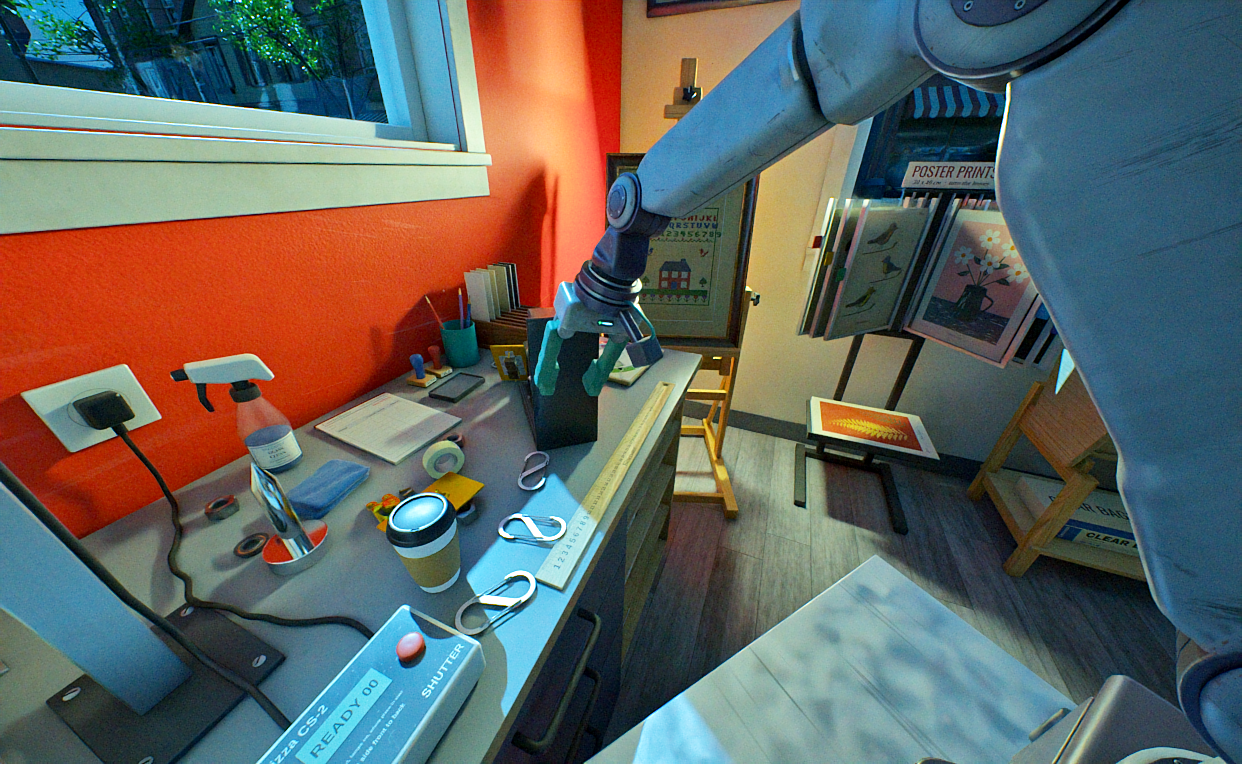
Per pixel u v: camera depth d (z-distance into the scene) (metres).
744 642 1.152
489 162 0.976
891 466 1.848
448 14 0.805
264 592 0.436
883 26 0.176
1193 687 0.156
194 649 0.353
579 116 1.362
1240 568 0.142
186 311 0.548
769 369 1.897
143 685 0.327
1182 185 0.129
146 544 0.489
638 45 1.516
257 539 0.491
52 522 0.280
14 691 0.352
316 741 0.289
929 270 1.354
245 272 0.599
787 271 1.673
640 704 1.016
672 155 0.288
